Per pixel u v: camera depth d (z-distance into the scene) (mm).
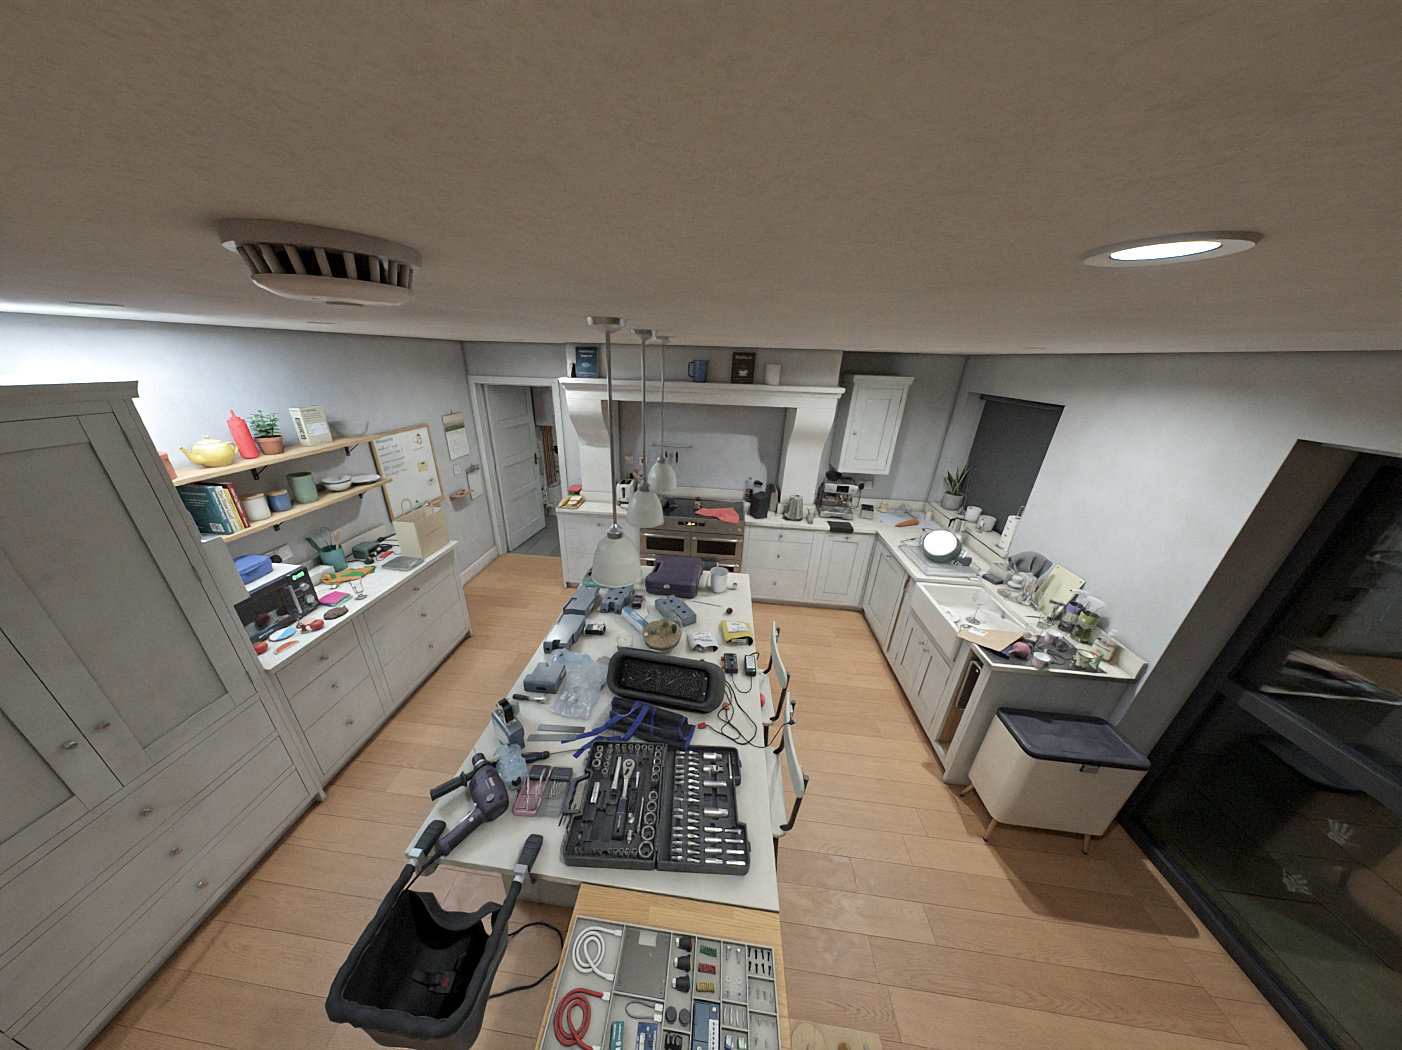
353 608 2294
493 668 3136
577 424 3656
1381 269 321
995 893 1891
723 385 3233
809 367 3239
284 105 145
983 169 177
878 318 796
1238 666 1762
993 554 2992
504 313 934
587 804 1311
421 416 3490
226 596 1684
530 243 320
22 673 1195
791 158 172
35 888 1246
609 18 103
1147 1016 1544
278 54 119
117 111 152
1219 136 146
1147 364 2005
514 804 1328
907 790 2334
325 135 165
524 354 3929
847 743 2609
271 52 119
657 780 1370
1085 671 1984
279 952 1640
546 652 1995
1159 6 95
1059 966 1666
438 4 100
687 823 1267
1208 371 1749
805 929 1752
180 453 1954
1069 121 140
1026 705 2103
